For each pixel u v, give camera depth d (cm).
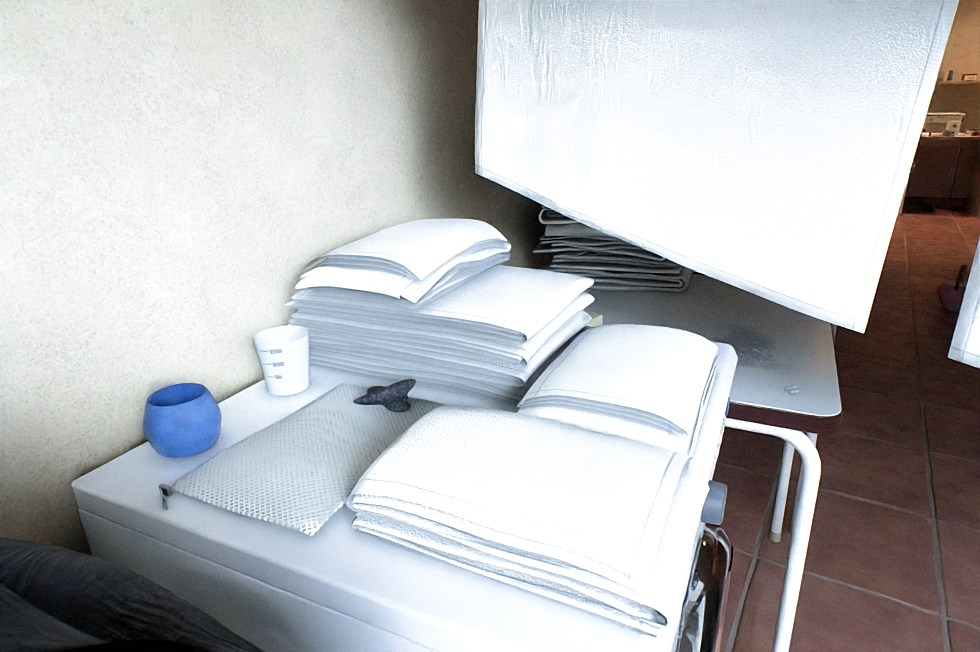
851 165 61.5
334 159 92.8
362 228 101.1
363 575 45.4
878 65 57.8
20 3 53.5
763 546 169.5
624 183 75.6
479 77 82.1
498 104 82.0
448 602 42.8
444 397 72.5
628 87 71.9
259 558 48.0
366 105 98.0
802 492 94.6
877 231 62.1
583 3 71.7
